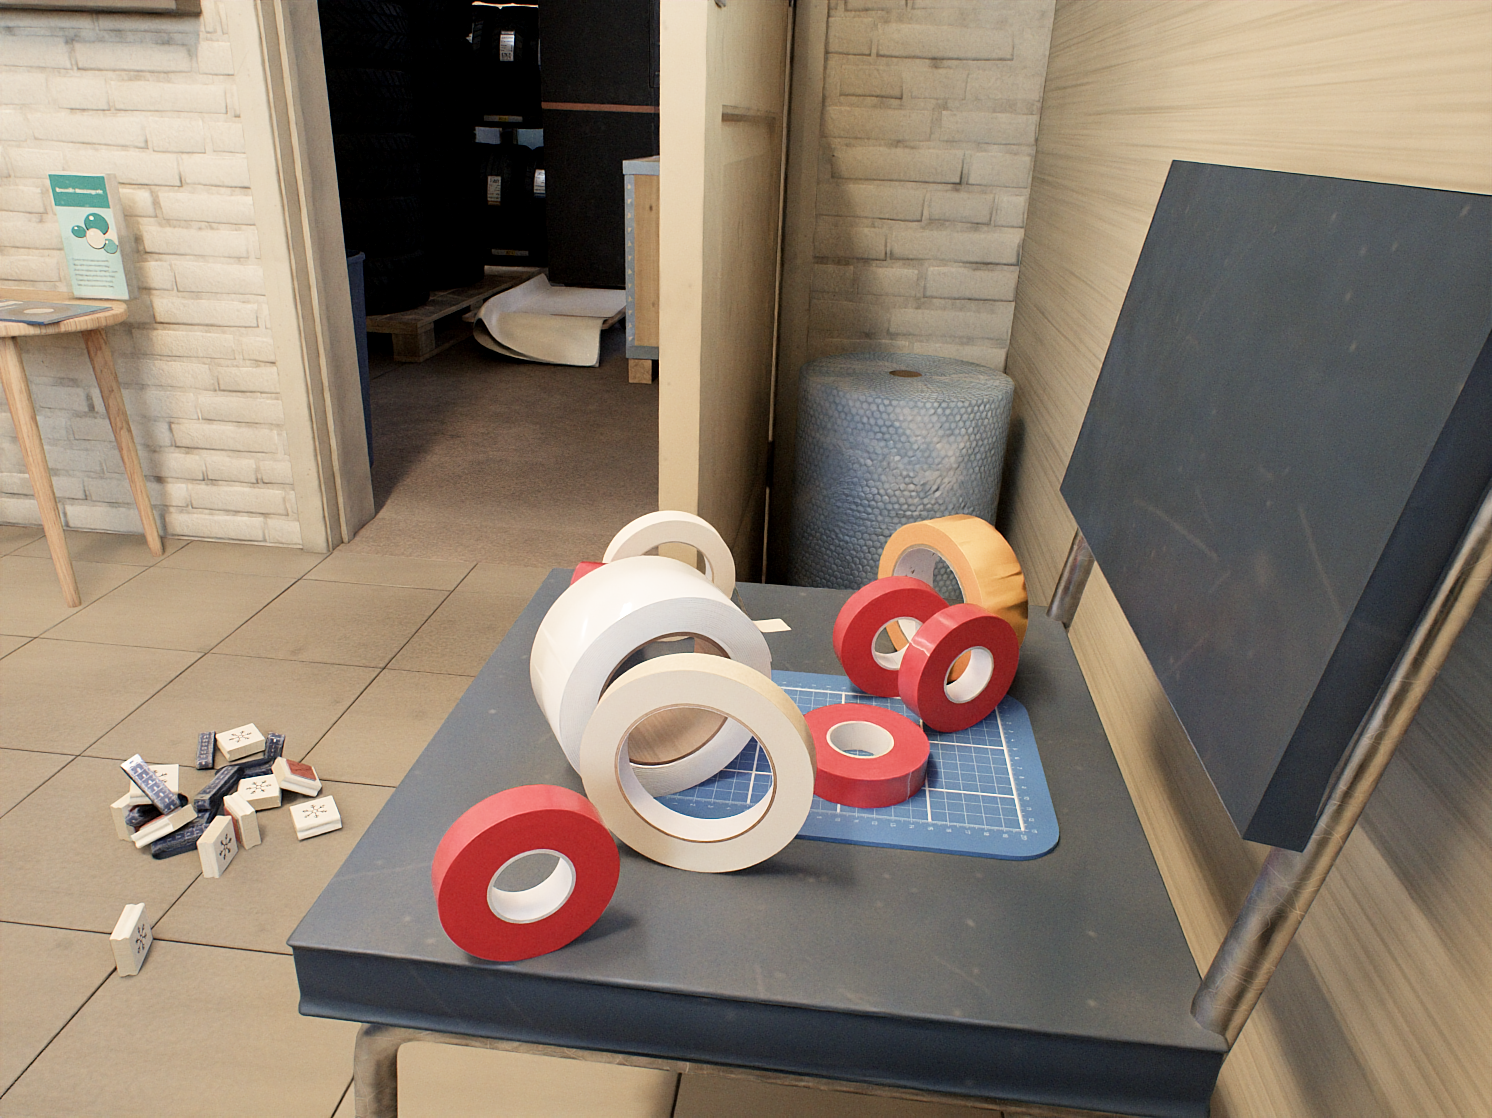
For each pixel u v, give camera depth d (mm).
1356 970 511
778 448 1899
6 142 1853
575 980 458
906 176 1706
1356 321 398
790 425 1877
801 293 1783
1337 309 414
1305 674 382
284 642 1739
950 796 584
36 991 1045
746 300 1368
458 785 583
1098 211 1194
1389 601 358
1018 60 1623
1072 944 485
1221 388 506
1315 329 428
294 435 1994
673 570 566
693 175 903
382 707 1562
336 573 2003
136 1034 1002
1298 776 391
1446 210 358
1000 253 1736
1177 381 568
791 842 547
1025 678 720
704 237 930
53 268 1933
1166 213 672
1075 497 736
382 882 508
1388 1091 475
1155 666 524
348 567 2031
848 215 1740
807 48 1635
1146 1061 443
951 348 1806
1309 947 560
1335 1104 521
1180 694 487
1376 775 385
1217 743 439
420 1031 492
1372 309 389
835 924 492
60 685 1587
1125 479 625
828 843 547
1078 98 1358
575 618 542
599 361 3808
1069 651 760
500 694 675
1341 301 413
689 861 521
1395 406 361
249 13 1709
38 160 1856
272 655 1697
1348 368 396
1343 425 390
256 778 1350
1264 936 418
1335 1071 523
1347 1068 512
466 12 4051
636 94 4287
